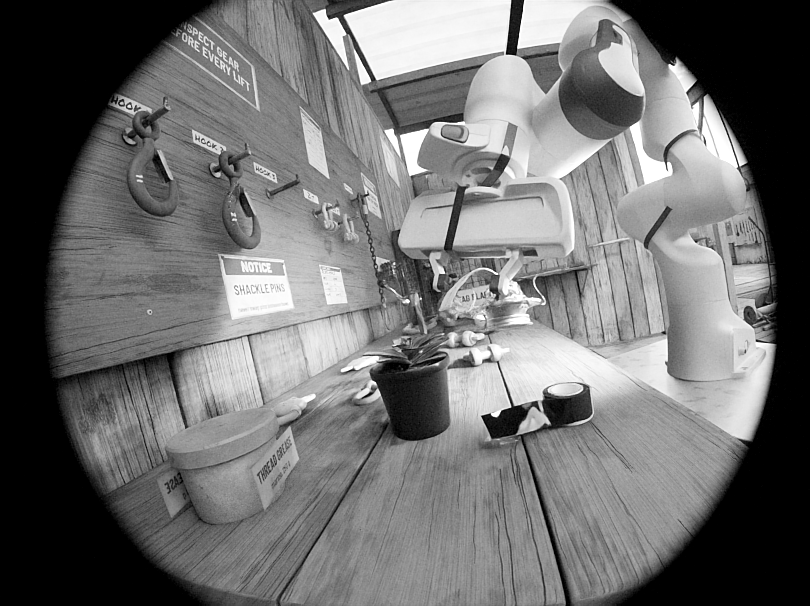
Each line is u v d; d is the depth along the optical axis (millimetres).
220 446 223
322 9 2032
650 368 640
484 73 369
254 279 629
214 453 220
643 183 3408
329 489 259
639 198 574
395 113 3721
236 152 637
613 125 307
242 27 762
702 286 502
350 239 1092
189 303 464
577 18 442
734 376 475
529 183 315
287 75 1012
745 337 503
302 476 290
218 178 572
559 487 201
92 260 325
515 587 135
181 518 238
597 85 288
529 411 283
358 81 2192
